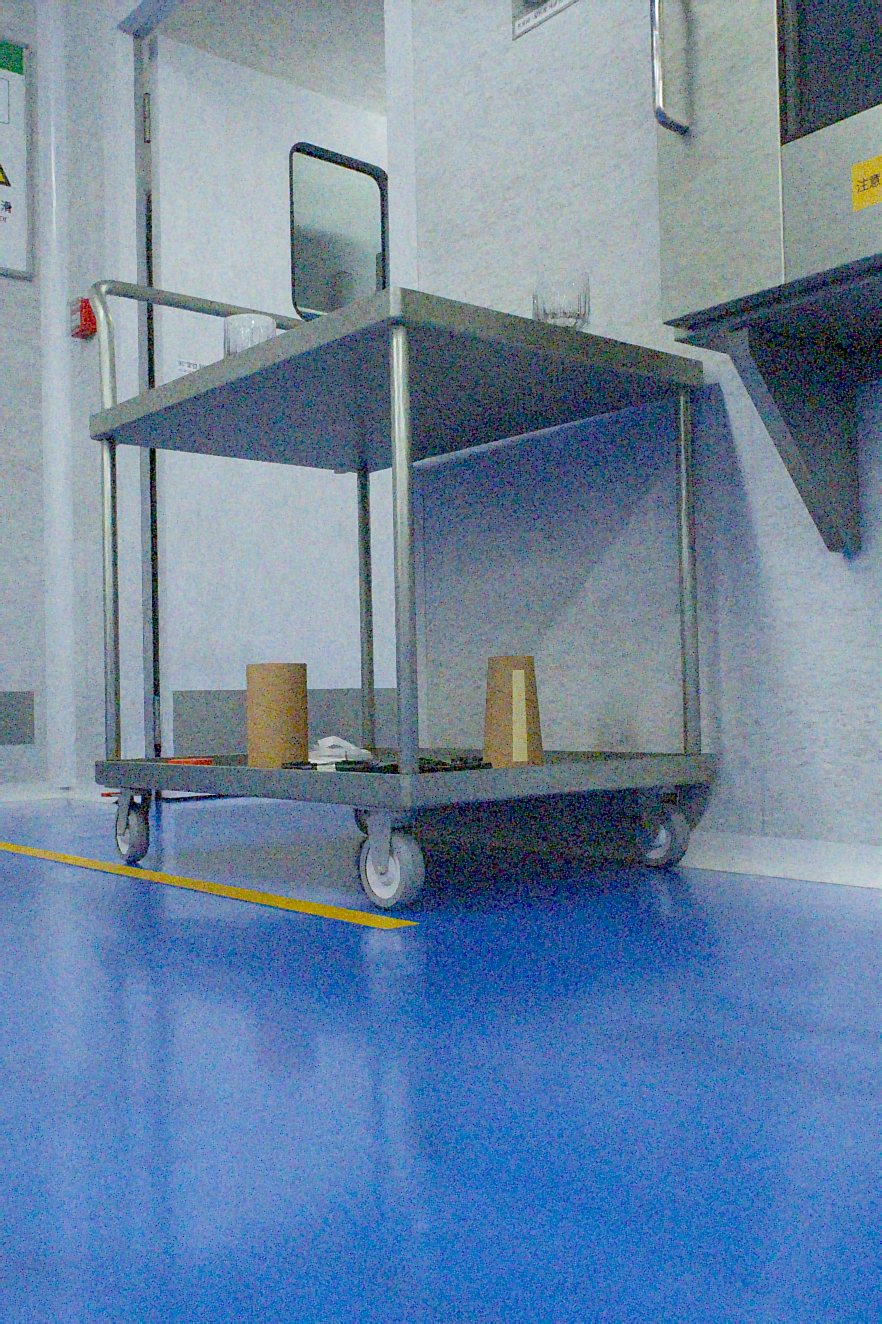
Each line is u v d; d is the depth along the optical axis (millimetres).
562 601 2121
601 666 2052
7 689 3598
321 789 1596
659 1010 1021
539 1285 546
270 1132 750
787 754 1776
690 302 1542
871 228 1352
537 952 1267
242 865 2014
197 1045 947
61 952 1323
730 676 1852
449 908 1549
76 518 3655
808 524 1749
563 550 2119
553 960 1226
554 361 1686
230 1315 526
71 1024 1019
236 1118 777
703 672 1891
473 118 2297
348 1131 749
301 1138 738
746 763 1830
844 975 1132
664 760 1765
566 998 1069
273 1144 729
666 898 1588
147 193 3929
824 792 1730
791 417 1597
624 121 2013
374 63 4507
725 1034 944
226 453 2249
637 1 1991
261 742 1941
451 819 2345
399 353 1505
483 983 1133
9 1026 1017
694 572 1842
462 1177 672
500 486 2241
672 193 1564
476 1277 555
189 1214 631
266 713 1939
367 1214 626
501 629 2239
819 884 1675
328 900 1634
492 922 1444
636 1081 834
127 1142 738
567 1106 786
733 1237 590
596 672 2060
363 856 1571
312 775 1612
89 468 3585
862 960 1194
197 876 1895
